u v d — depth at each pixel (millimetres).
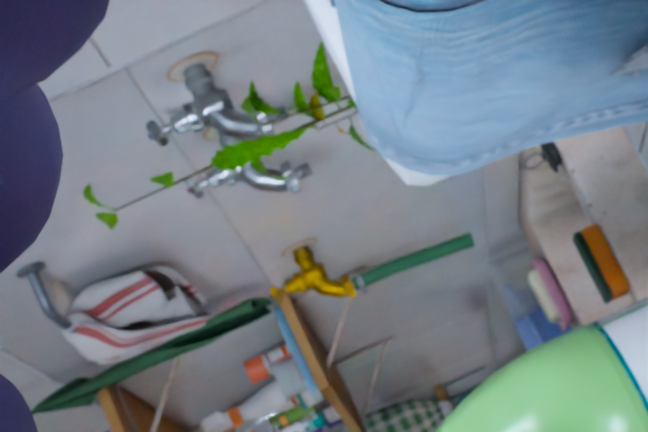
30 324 2223
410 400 3995
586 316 2680
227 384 3092
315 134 2006
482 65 551
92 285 2123
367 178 2264
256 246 2338
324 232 2420
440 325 3443
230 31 1619
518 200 2740
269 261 2439
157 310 2115
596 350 906
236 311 2483
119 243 2070
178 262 2250
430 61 539
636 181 2088
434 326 3425
